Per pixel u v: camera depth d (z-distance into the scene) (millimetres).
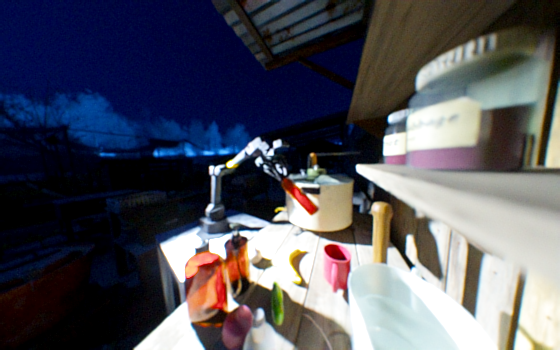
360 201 982
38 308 680
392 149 254
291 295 345
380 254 304
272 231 663
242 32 817
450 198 59
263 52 935
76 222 1936
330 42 838
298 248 529
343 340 257
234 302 332
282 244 559
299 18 745
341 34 809
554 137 163
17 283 658
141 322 860
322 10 712
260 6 681
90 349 740
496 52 107
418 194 83
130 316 892
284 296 343
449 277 314
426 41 250
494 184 70
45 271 727
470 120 114
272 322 289
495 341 222
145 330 818
